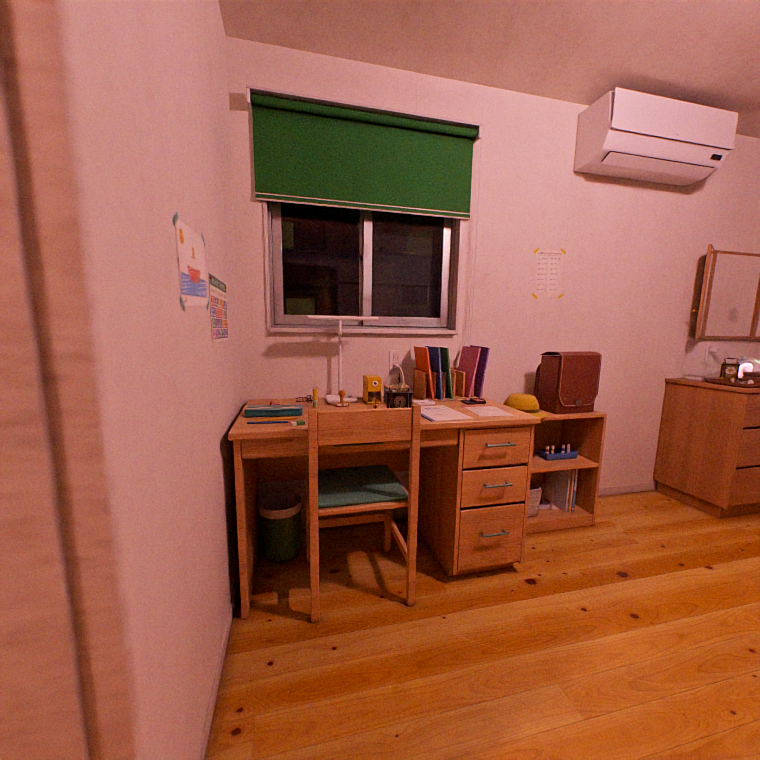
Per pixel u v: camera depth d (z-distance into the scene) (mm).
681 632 1300
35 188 318
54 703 381
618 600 1452
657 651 1221
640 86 1800
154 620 619
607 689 1088
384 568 1627
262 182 1625
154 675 614
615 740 952
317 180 1678
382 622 1326
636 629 1310
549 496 2163
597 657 1195
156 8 697
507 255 1976
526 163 1923
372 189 1742
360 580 1546
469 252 1922
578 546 1815
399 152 1746
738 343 2477
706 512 2174
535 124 1903
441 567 1639
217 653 1101
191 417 875
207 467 1027
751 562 1707
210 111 1178
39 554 357
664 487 2417
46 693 378
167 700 672
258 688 1076
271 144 1611
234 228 1641
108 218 492
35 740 383
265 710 1014
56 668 377
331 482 1491
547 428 2199
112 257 500
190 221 906
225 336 1342
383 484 1479
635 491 2448
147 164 634
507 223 1949
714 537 1913
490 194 1902
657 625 1330
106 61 496
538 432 2188
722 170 2230
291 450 1280
